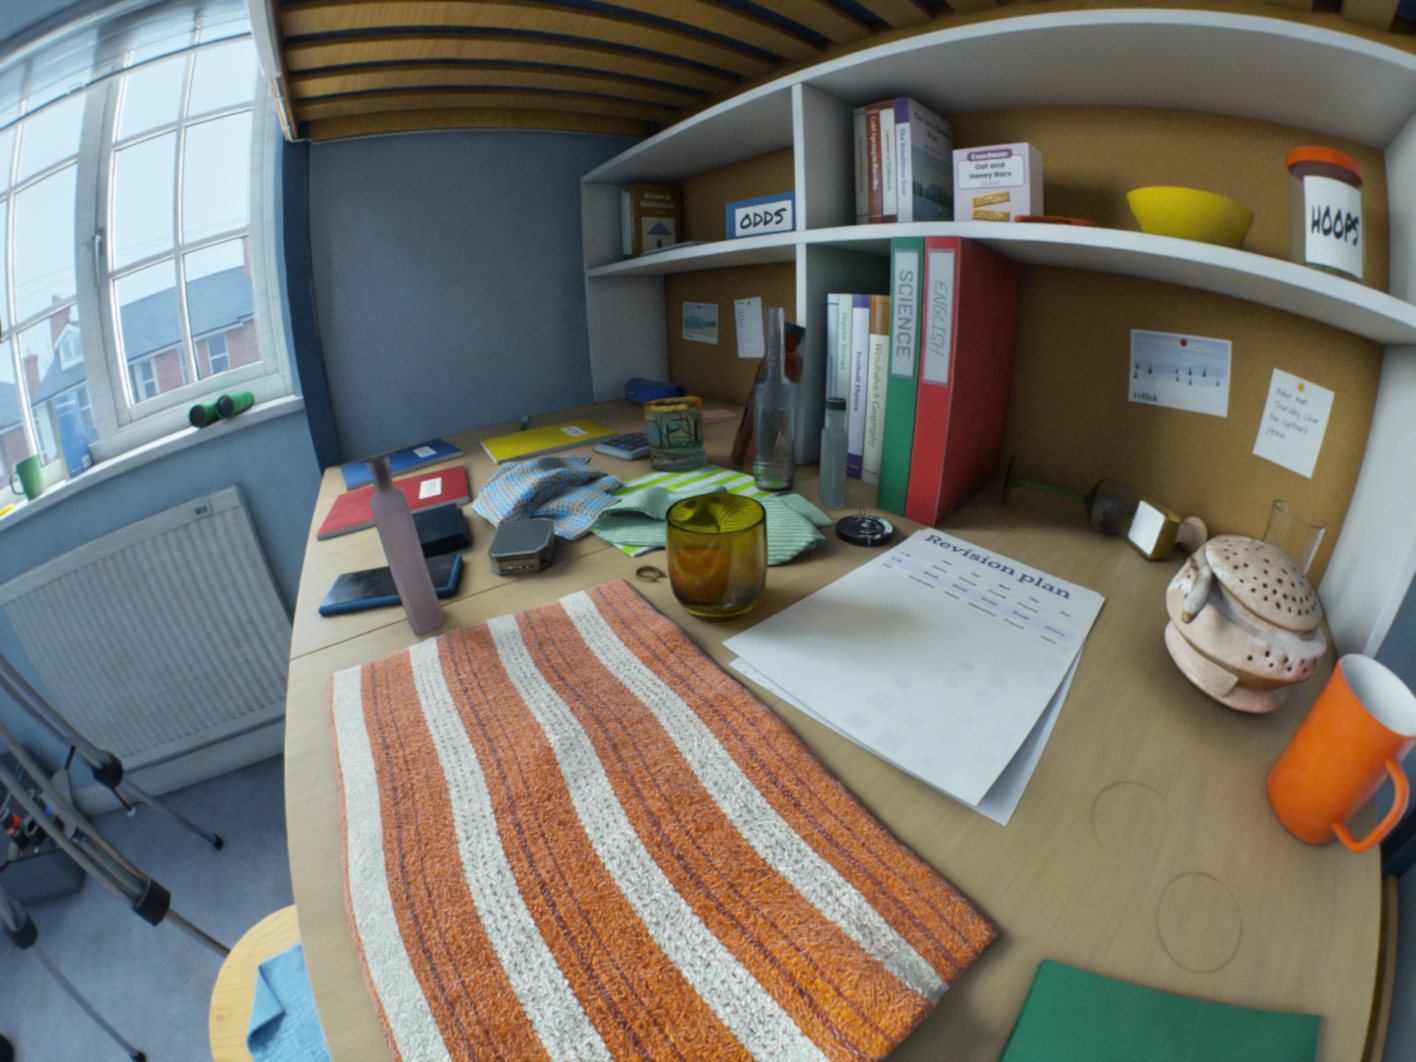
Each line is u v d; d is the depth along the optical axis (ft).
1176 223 0.940
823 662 1.114
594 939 0.537
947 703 0.957
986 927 0.503
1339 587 0.866
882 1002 0.400
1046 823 0.657
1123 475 1.762
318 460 2.760
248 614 2.674
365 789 0.720
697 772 0.833
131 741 1.943
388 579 1.415
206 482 2.399
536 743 0.871
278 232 2.223
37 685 1.285
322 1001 0.341
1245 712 0.729
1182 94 0.856
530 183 3.296
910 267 1.483
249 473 2.632
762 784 0.807
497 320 3.580
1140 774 0.690
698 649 1.151
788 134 2.347
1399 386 0.539
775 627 1.244
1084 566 1.432
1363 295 0.451
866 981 0.435
